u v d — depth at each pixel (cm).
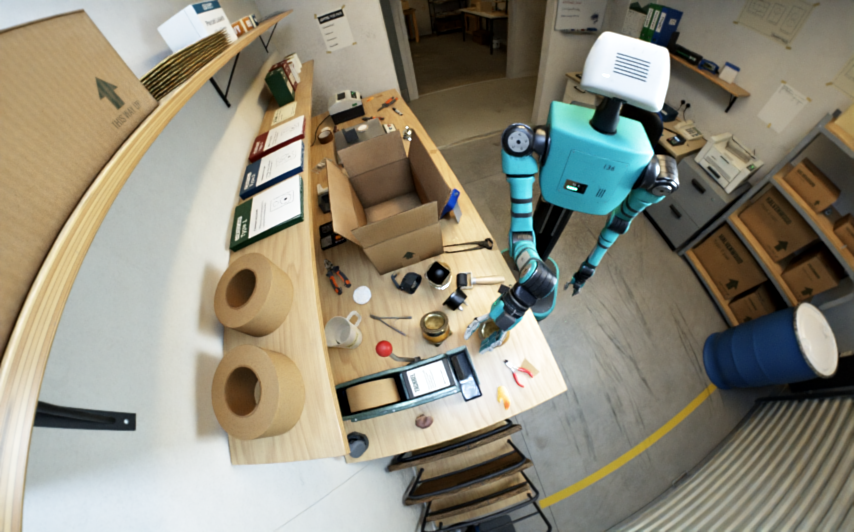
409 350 79.8
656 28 108.8
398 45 257.6
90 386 14.6
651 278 155.2
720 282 123.6
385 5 211.4
